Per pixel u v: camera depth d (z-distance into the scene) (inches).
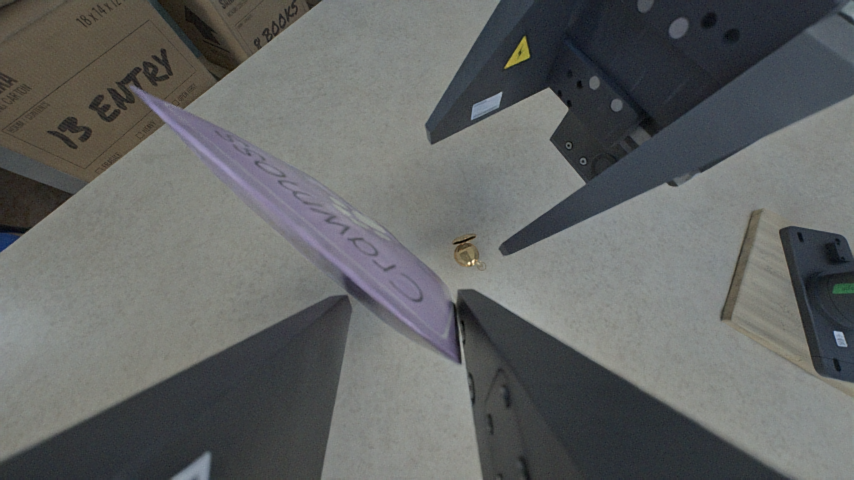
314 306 3.45
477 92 5.04
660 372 12.54
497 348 1.98
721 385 12.39
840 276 12.26
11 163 33.97
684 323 13.29
